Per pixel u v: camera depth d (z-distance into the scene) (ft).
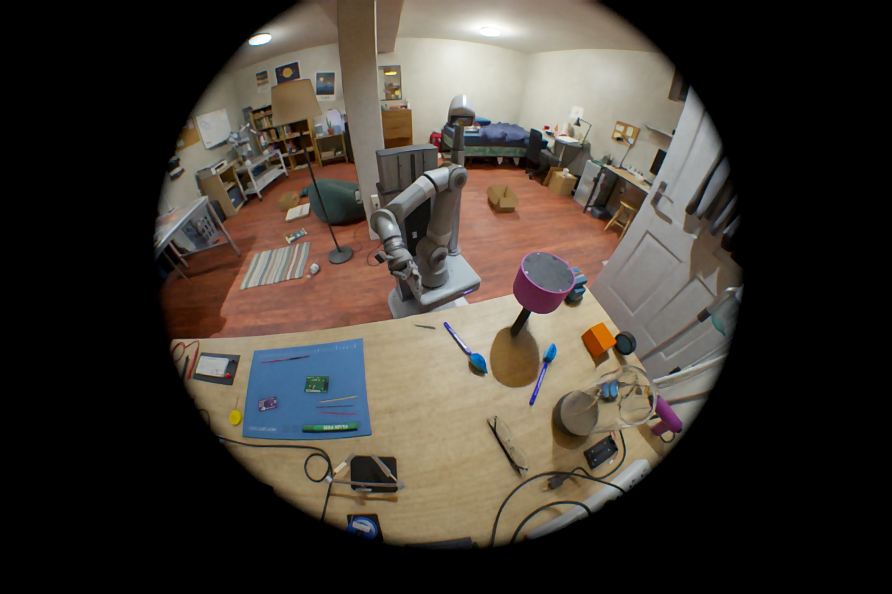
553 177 9.805
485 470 0.904
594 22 3.824
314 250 6.020
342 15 2.378
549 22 5.007
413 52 9.622
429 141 14.111
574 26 4.696
